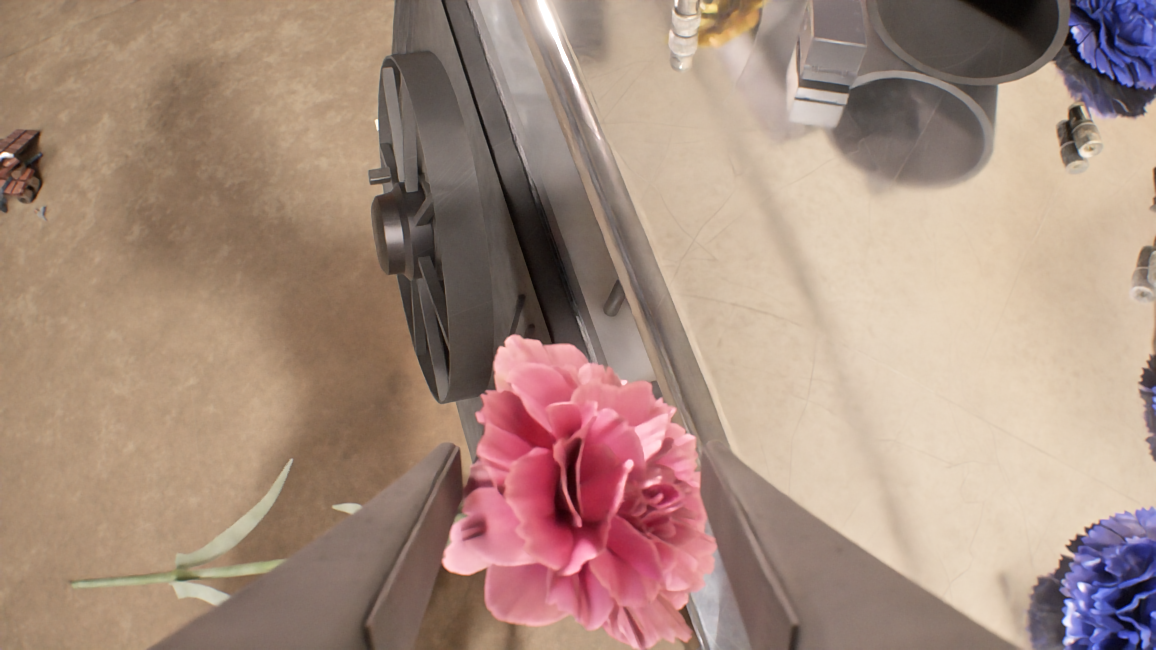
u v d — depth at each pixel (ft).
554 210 2.282
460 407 3.834
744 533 0.423
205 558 0.700
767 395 1.051
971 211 1.166
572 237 2.251
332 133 4.892
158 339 4.329
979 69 1.244
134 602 3.713
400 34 3.602
